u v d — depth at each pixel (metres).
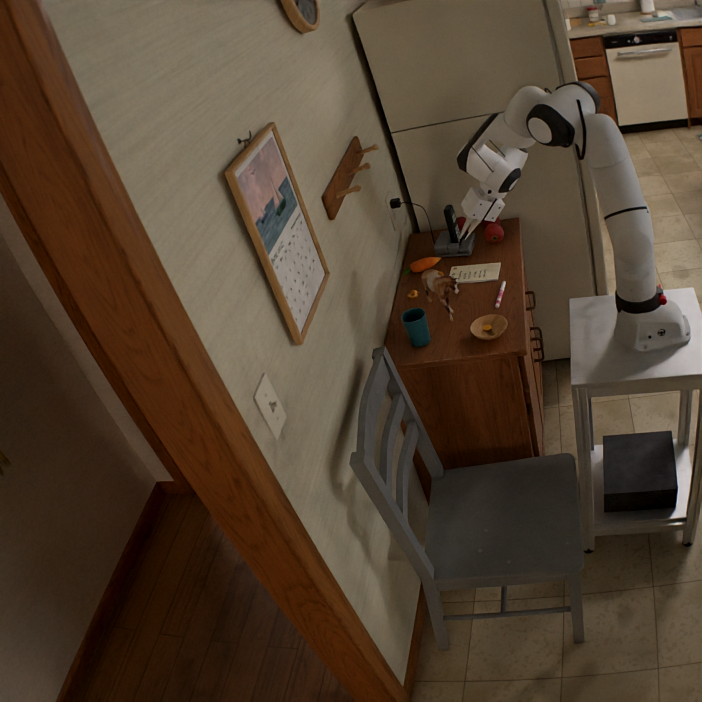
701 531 1.911
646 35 4.009
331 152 1.750
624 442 2.046
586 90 1.371
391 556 1.815
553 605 1.917
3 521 2.014
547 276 2.560
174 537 2.703
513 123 1.501
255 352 1.200
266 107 1.369
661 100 4.300
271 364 1.256
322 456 1.435
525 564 1.592
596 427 2.465
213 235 1.101
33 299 2.316
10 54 0.678
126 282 0.877
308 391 1.408
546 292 2.608
